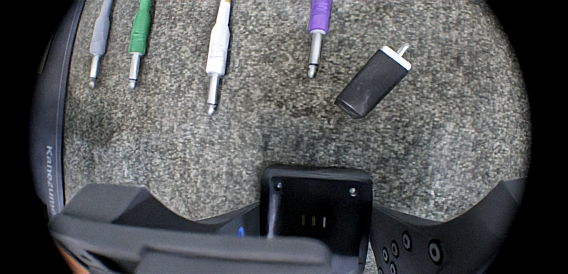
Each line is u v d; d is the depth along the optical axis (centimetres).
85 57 18.8
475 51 13.0
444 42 13.3
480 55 12.9
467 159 13.5
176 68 17.0
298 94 15.3
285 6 15.2
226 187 16.7
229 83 16.2
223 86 16.3
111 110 18.4
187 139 17.1
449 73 13.4
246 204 16.4
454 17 13.1
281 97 15.6
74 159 19.7
